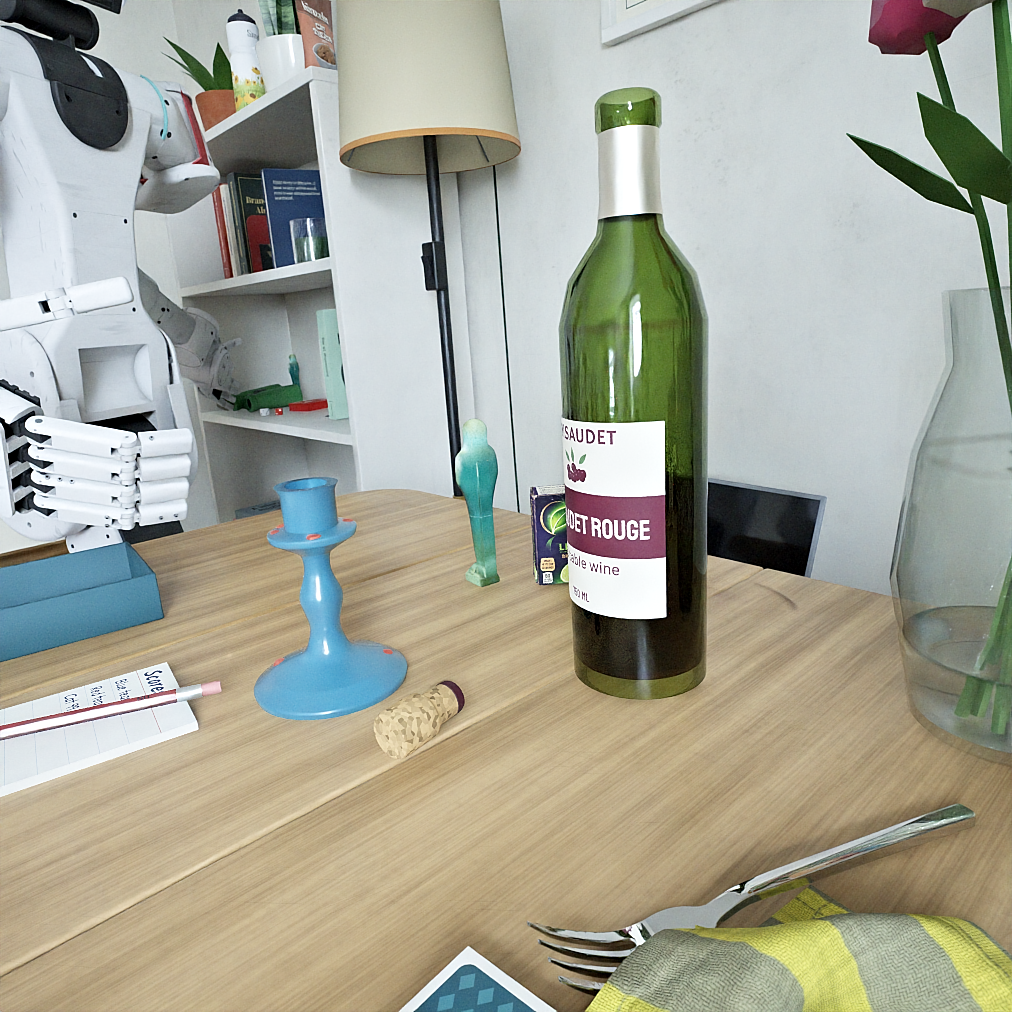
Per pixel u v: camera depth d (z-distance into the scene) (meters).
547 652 0.447
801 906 0.247
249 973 0.237
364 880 0.274
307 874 0.279
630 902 0.255
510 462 1.453
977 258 0.796
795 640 0.441
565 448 0.375
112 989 0.235
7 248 0.868
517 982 0.213
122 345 0.937
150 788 0.339
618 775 0.325
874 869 0.263
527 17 1.182
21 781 0.343
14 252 0.866
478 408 1.491
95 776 0.351
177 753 0.366
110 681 0.437
